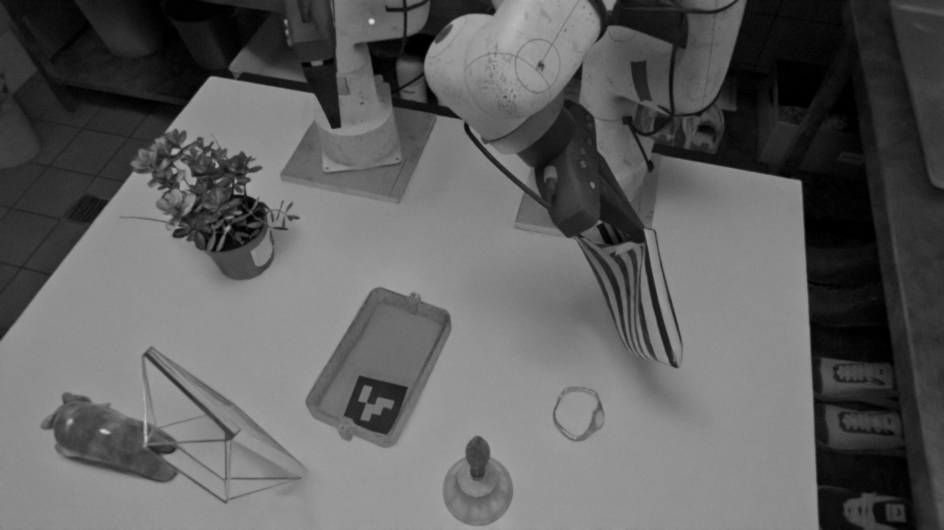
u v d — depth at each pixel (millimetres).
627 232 630
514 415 794
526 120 510
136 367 832
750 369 831
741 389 814
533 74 447
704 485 741
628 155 938
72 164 2197
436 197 1010
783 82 2007
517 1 443
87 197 2115
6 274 1917
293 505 728
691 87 705
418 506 728
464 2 1526
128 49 2197
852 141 1771
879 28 1160
